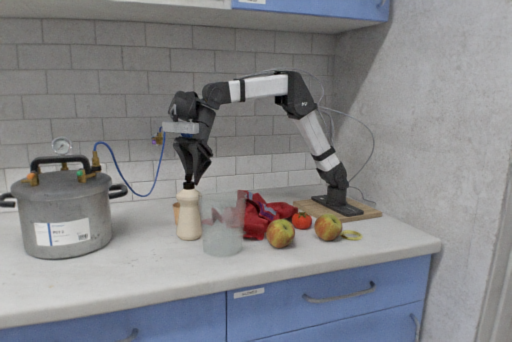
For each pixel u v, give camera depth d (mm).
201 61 1277
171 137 1302
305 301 923
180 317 812
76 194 836
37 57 1106
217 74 1306
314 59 1421
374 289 951
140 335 789
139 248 932
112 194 924
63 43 1123
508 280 895
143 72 1221
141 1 901
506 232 863
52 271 811
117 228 1060
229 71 1318
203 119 981
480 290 907
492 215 866
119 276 796
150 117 1263
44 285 753
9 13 994
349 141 1398
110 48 1171
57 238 846
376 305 1012
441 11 967
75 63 1147
